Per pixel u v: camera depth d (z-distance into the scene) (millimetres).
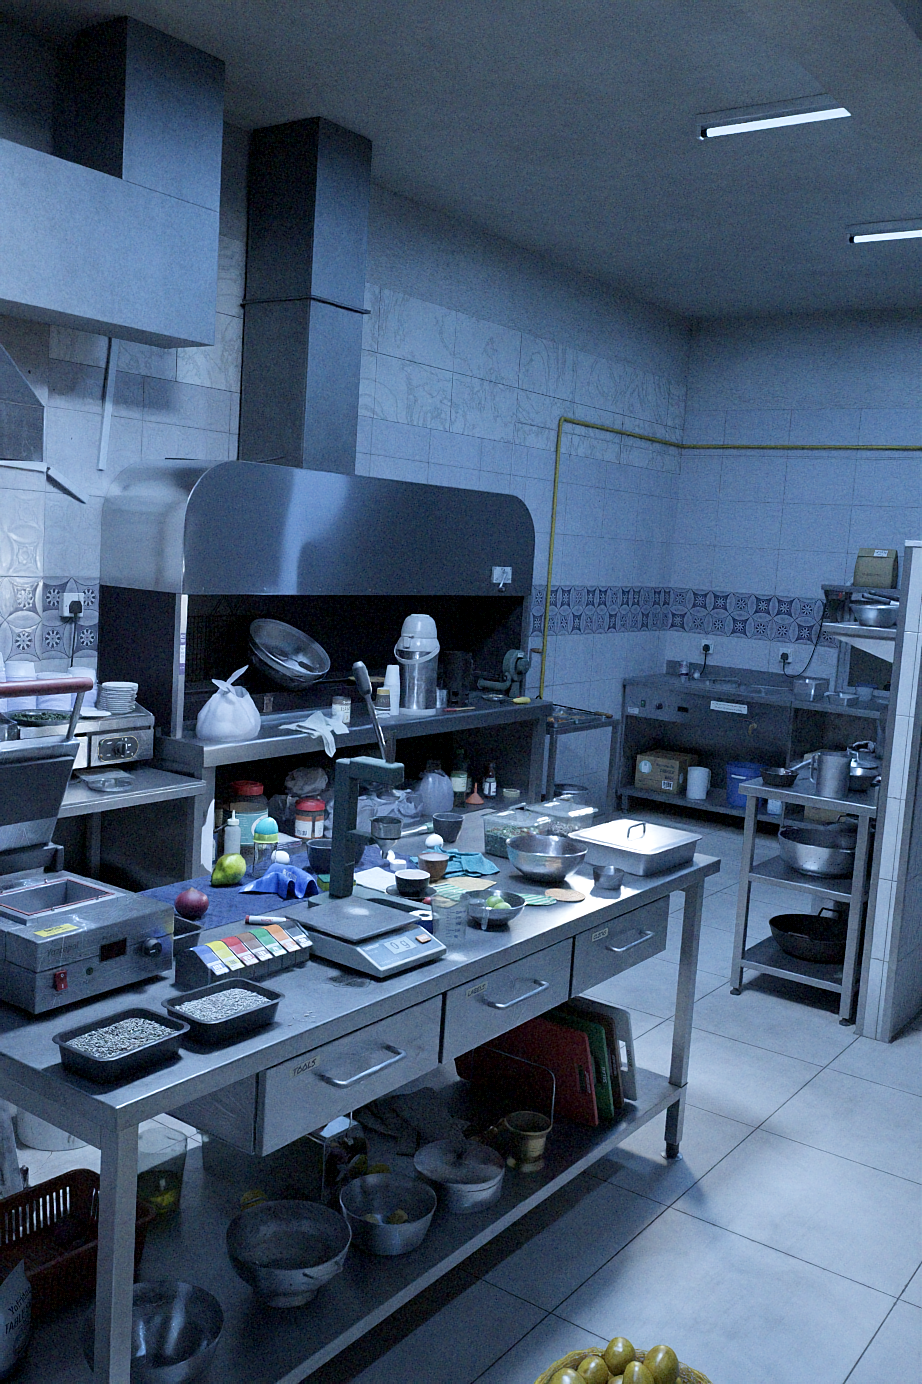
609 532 7702
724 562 8243
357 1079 2149
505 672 6068
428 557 5479
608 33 3789
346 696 5360
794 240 6080
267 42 4027
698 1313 2812
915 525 7503
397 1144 3048
